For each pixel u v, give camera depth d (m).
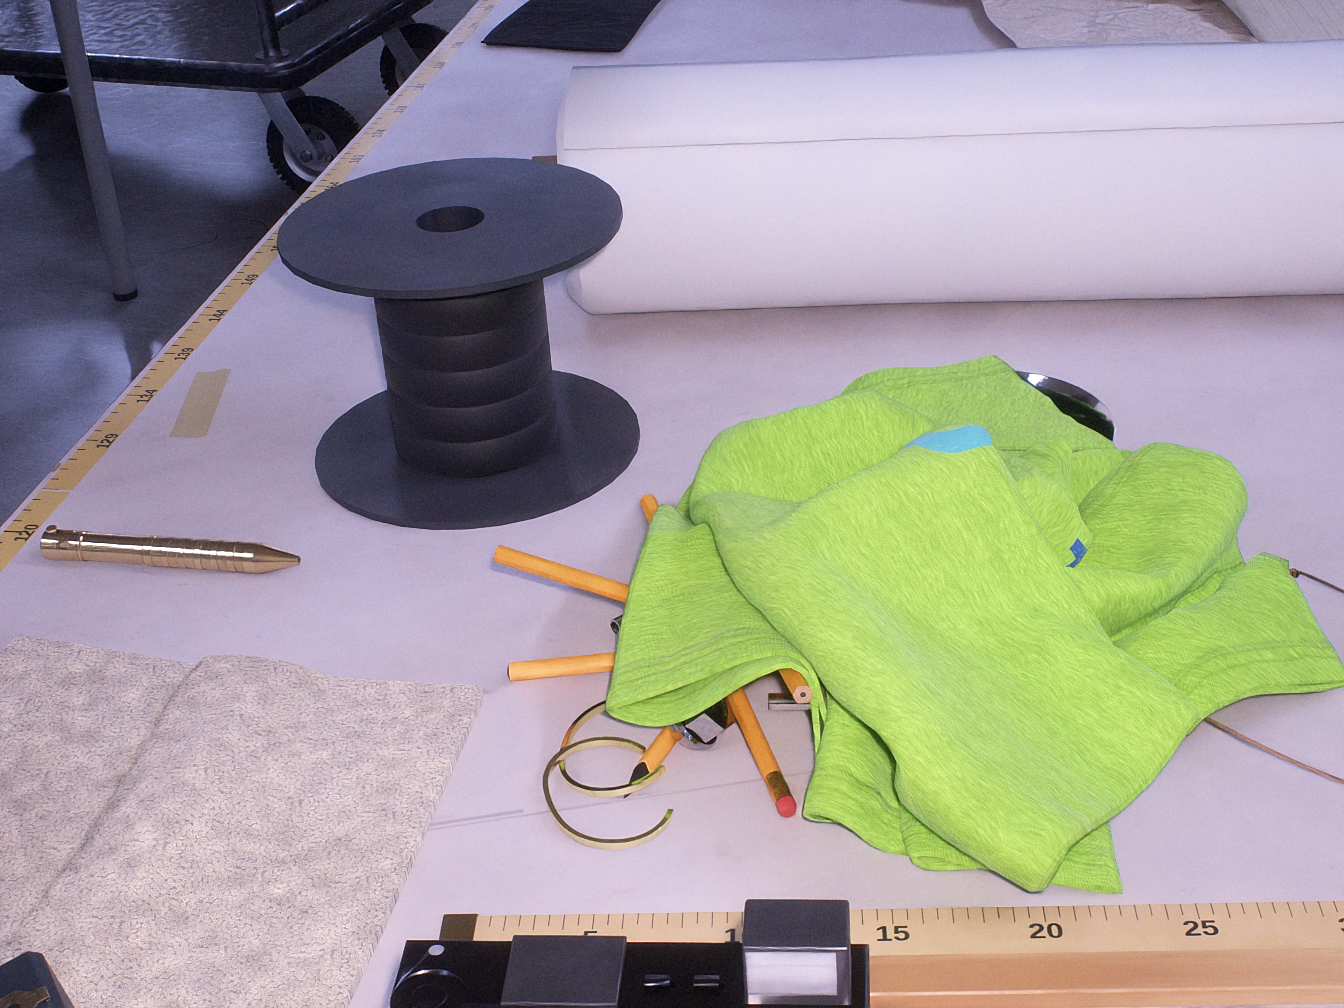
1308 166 0.990
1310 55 1.011
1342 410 0.957
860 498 0.743
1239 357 1.012
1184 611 0.758
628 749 0.759
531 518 0.914
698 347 1.060
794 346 1.054
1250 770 0.726
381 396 1.024
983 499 0.746
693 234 1.022
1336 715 0.751
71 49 3.200
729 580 0.766
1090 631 0.746
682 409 1.000
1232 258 1.017
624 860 0.703
